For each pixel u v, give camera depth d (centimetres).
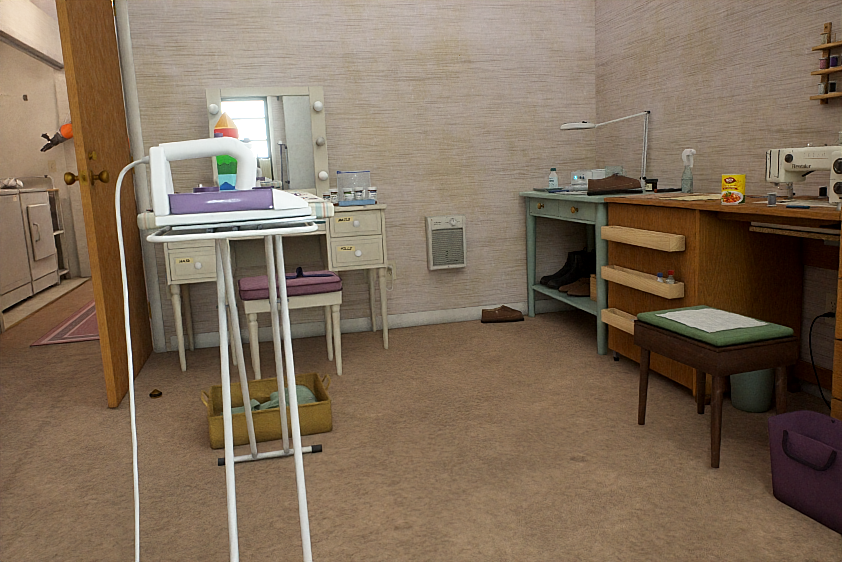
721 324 204.4
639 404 229.4
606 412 247.0
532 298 401.3
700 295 244.1
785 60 255.0
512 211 399.2
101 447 237.6
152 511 190.0
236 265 365.0
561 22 388.6
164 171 109.0
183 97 348.5
